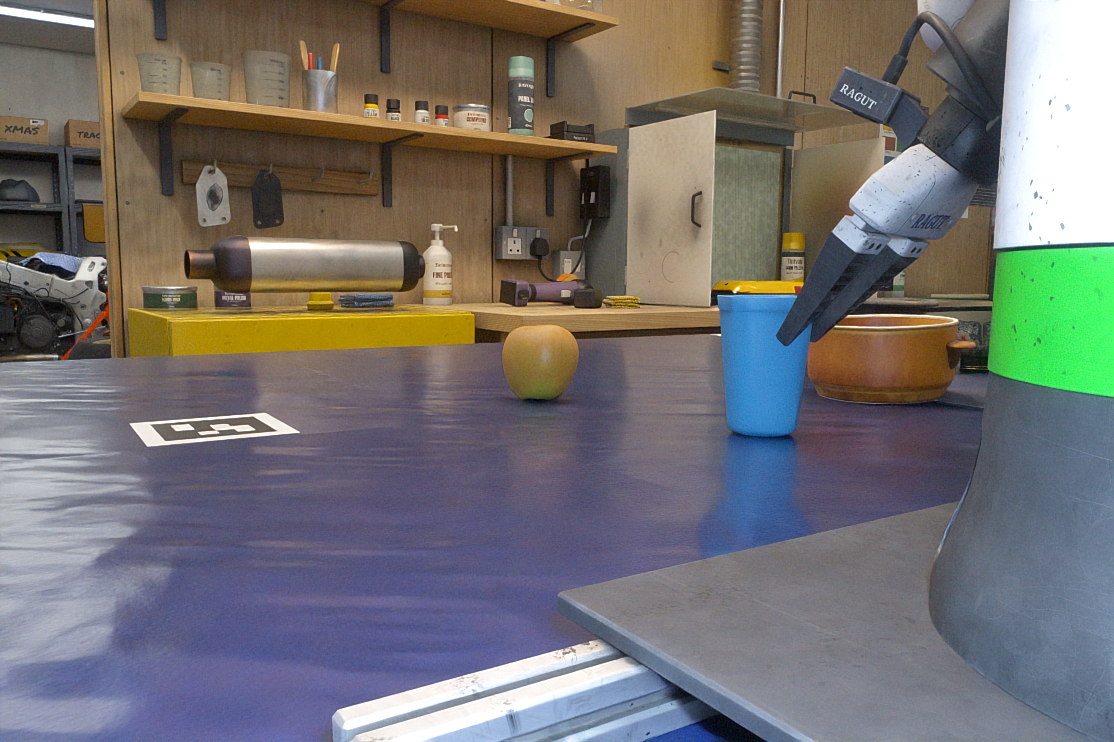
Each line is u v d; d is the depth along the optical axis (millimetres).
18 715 221
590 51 2404
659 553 354
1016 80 199
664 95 2569
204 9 1836
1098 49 170
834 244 522
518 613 291
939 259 3453
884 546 282
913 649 204
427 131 1923
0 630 273
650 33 2516
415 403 754
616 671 205
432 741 177
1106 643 165
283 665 251
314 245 1627
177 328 1429
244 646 263
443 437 600
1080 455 176
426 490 454
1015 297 198
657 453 552
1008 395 201
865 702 179
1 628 275
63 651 259
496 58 2240
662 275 2182
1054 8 182
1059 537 179
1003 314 205
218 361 1089
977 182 511
